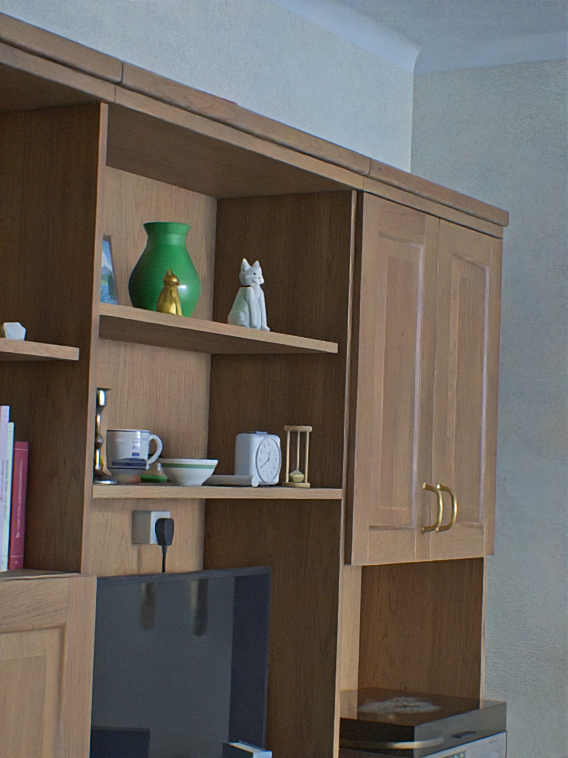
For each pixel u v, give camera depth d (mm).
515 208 4256
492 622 4212
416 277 3600
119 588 2893
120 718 2897
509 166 4273
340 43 4082
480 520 3901
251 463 3198
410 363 3565
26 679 2448
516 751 4155
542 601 4146
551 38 4208
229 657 3205
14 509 2628
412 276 3572
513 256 4250
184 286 3030
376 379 3437
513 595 4187
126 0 3306
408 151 4413
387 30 4209
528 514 4181
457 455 3777
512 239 4255
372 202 3407
